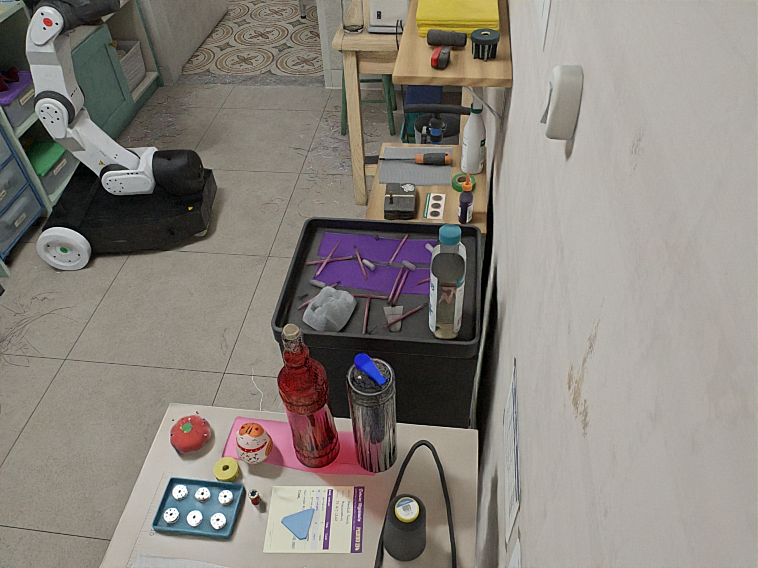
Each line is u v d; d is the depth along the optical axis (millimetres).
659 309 287
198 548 888
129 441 1882
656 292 293
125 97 3150
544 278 647
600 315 399
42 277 2433
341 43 2139
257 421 1040
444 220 1506
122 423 1930
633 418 316
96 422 1935
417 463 975
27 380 2063
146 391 2016
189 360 2104
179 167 2387
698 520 228
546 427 576
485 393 1435
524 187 889
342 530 900
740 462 199
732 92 222
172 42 3549
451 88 3412
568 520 453
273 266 2433
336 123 3212
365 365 816
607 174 403
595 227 428
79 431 1913
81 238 2369
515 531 745
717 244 228
